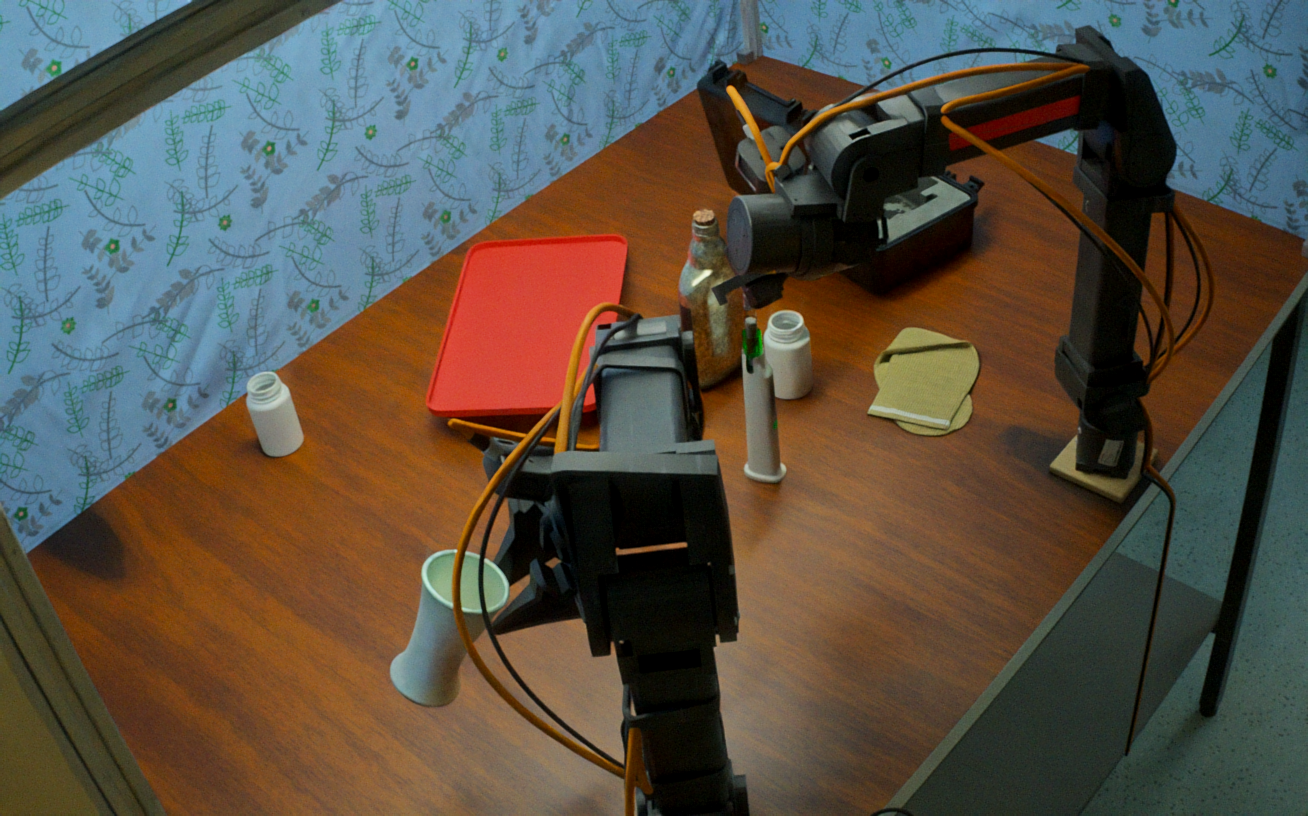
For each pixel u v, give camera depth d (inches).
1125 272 50.81
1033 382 62.33
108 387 62.04
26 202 55.53
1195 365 61.92
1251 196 68.96
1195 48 66.52
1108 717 79.71
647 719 37.10
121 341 61.72
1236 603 82.32
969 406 61.46
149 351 63.07
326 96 65.23
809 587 55.27
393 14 66.25
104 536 61.84
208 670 55.44
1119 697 80.62
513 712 52.45
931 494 58.11
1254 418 109.02
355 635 56.04
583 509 34.25
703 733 38.28
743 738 50.45
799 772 49.09
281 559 59.59
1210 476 105.06
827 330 66.53
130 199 59.40
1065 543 55.26
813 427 61.83
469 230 75.35
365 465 63.32
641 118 82.04
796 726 50.55
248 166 63.46
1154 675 81.38
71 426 61.23
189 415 66.08
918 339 64.31
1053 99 45.64
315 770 51.35
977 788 77.52
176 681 55.17
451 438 63.98
